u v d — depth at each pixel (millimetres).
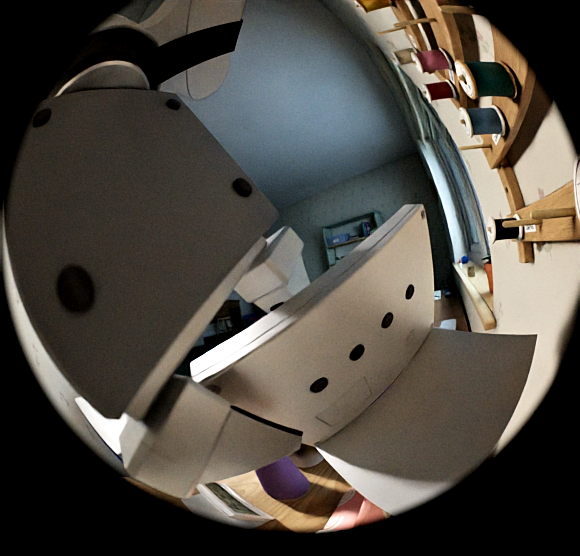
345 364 57
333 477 109
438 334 92
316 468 138
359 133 1776
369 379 67
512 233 93
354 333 57
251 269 60
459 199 1109
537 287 73
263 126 1523
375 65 871
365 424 63
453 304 872
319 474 121
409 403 61
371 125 1635
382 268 61
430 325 97
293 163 2281
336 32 611
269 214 59
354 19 305
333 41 690
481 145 112
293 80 1040
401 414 57
